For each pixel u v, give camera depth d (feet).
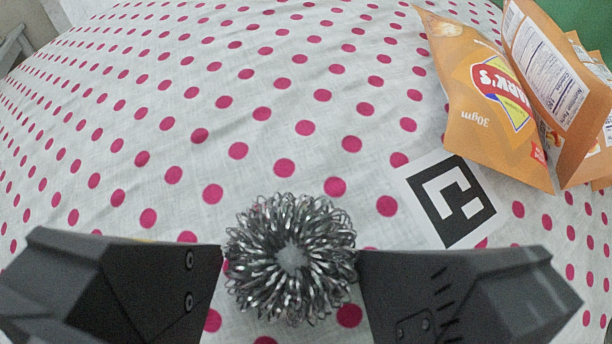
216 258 0.374
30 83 0.719
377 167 0.544
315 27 0.778
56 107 0.631
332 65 0.687
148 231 0.464
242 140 0.567
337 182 0.526
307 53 0.710
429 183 0.529
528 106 0.473
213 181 0.520
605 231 0.465
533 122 0.467
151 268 0.177
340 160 0.549
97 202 0.484
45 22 2.376
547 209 0.502
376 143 0.572
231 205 0.498
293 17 0.808
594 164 0.459
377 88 0.652
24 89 0.704
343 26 0.787
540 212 0.499
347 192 0.517
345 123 0.594
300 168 0.539
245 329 0.393
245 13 0.825
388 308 0.264
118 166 0.529
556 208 0.503
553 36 0.387
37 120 0.607
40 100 0.656
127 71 0.690
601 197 0.519
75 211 0.469
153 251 0.183
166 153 0.548
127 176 0.518
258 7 0.845
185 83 0.652
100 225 0.460
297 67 0.680
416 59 0.721
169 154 0.547
